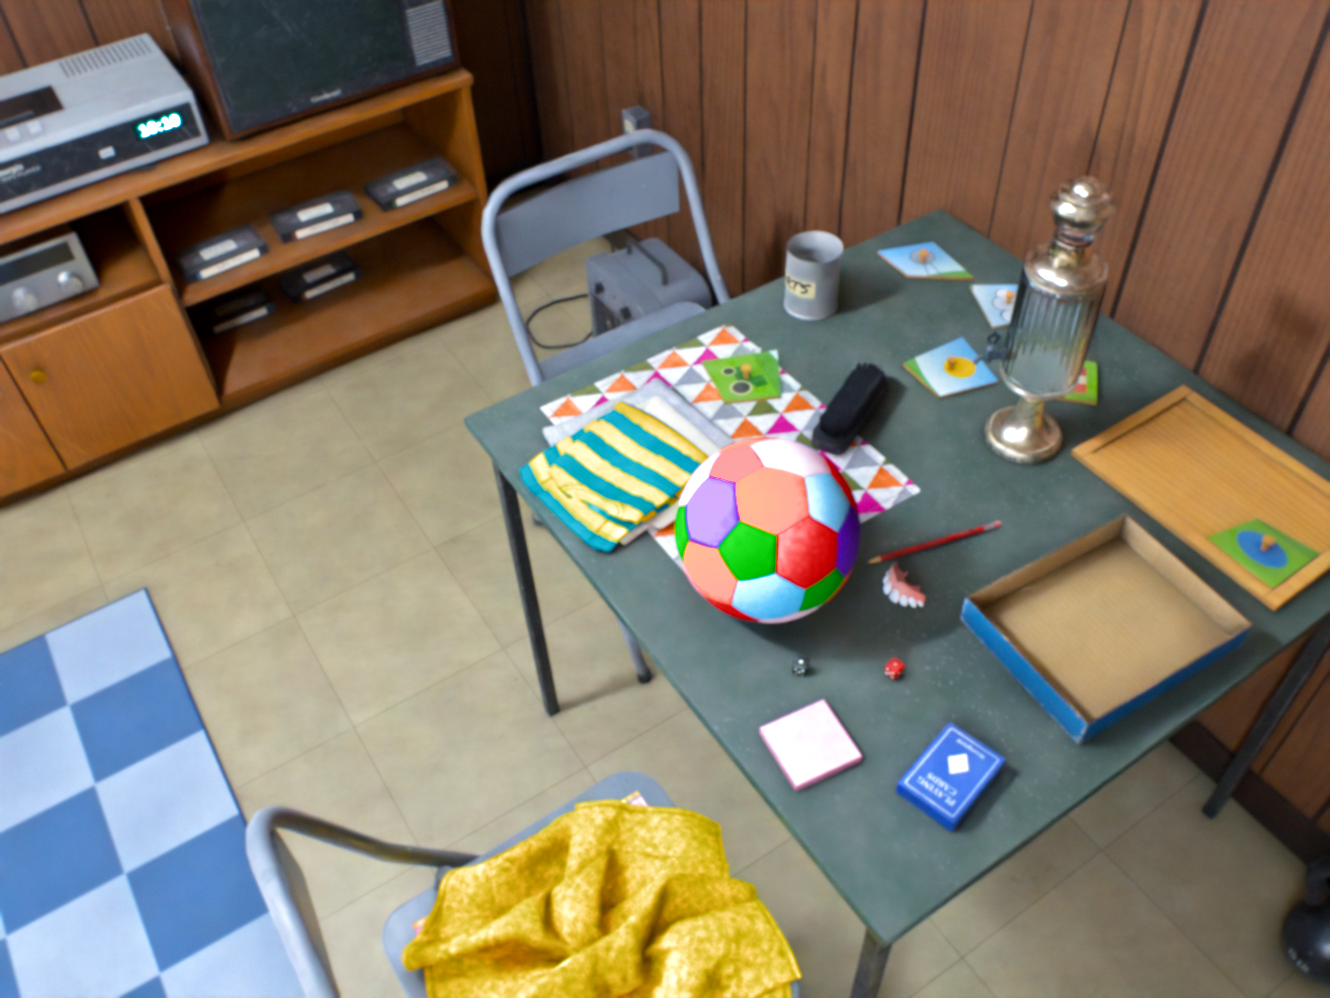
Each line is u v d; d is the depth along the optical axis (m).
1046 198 1.652
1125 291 1.600
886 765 1.131
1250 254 1.399
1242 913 1.715
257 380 2.568
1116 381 1.512
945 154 1.795
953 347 1.565
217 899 1.792
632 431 1.428
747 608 1.169
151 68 2.213
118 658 2.130
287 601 2.219
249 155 2.228
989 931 1.717
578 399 1.527
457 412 2.582
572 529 1.365
